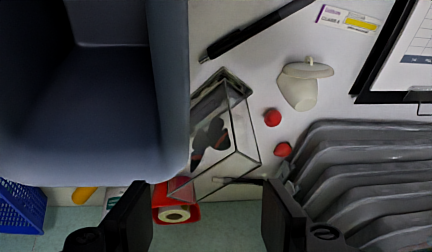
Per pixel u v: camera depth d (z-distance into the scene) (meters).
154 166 0.170
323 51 0.266
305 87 0.258
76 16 0.205
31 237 0.432
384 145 0.315
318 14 0.231
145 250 0.108
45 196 0.433
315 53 0.267
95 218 0.474
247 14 0.227
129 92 0.200
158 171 0.169
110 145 0.173
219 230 0.487
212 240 0.474
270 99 0.314
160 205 0.387
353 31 0.247
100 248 0.070
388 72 0.268
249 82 0.289
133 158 0.171
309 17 0.234
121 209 0.089
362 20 0.238
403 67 0.264
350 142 0.326
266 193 0.115
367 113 0.354
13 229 0.405
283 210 0.092
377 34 0.253
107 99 0.193
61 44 0.199
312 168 0.371
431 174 0.353
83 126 0.178
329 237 0.077
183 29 0.089
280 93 0.307
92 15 0.207
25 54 0.153
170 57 0.102
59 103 0.188
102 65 0.214
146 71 0.217
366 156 0.363
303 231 0.086
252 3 0.219
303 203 0.361
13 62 0.143
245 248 0.471
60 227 0.453
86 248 0.069
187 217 0.424
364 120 0.366
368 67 0.287
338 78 0.297
